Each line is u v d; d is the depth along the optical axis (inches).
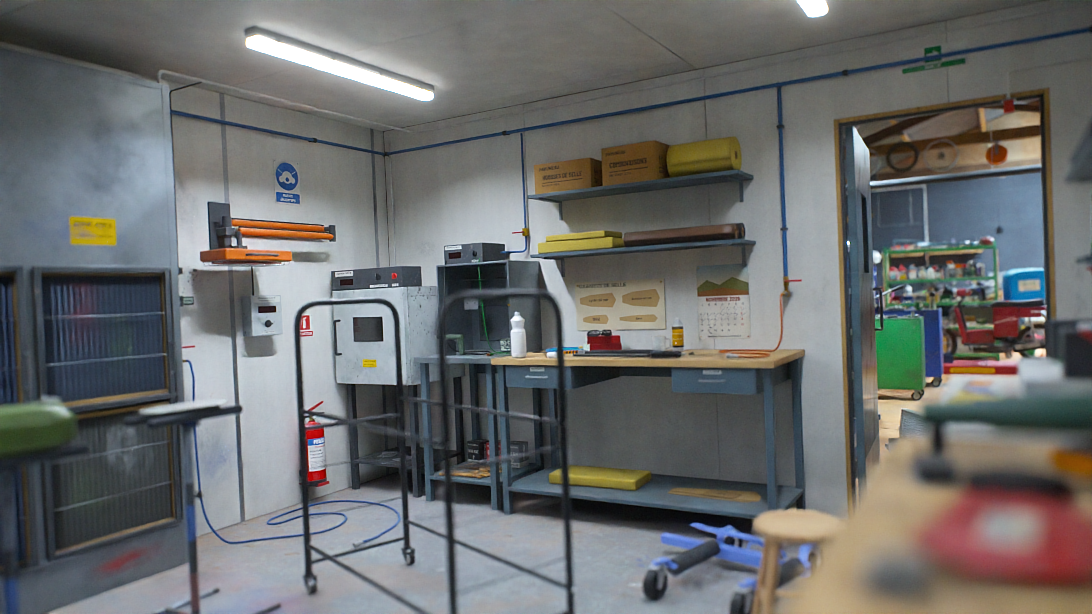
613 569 134.45
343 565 117.76
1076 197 135.34
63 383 129.78
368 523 168.97
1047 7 136.53
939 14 141.61
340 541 156.95
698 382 146.27
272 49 136.37
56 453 89.73
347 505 184.88
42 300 128.02
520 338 168.77
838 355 156.95
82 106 133.05
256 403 178.92
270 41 135.50
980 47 140.18
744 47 156.18
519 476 183.34
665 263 175.72
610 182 170.96
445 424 92.41
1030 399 52.72
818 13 129.72
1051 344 94.48
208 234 169.32
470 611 118.95
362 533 161.79
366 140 212.57
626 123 179.49
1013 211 612.70
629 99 178.88
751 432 166.83
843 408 156.82
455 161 205.69
